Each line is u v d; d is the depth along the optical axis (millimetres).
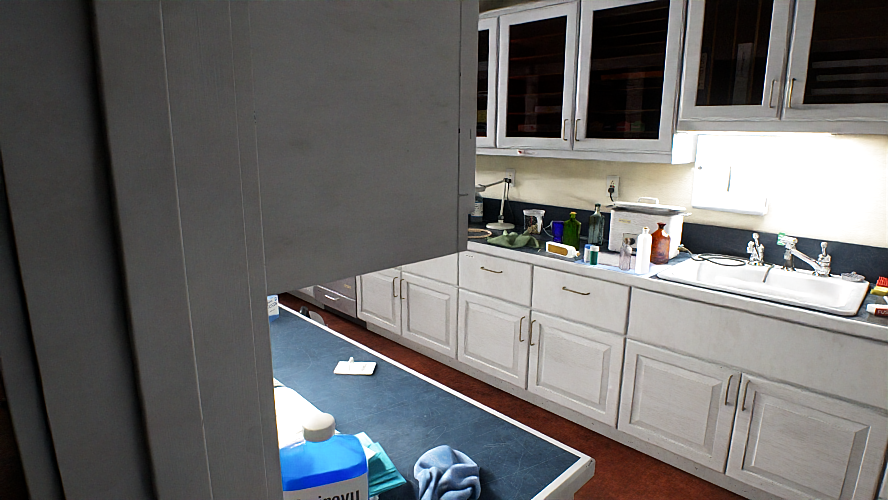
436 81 516
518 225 3296
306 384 1182
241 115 325
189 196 304
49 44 244
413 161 512
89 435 284
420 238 536
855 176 2027
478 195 3530
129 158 268
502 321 2707
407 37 481
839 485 1694
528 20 2666
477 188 2935
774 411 1815
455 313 2958
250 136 332
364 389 1162
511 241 2697
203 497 328
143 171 274
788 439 1793
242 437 354
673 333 2050
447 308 3009
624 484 2102
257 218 344
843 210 2074
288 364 1284
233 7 310
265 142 399
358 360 1312
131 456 303
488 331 2791
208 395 332
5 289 252
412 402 1108
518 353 2670
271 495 387
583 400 2417
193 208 307
